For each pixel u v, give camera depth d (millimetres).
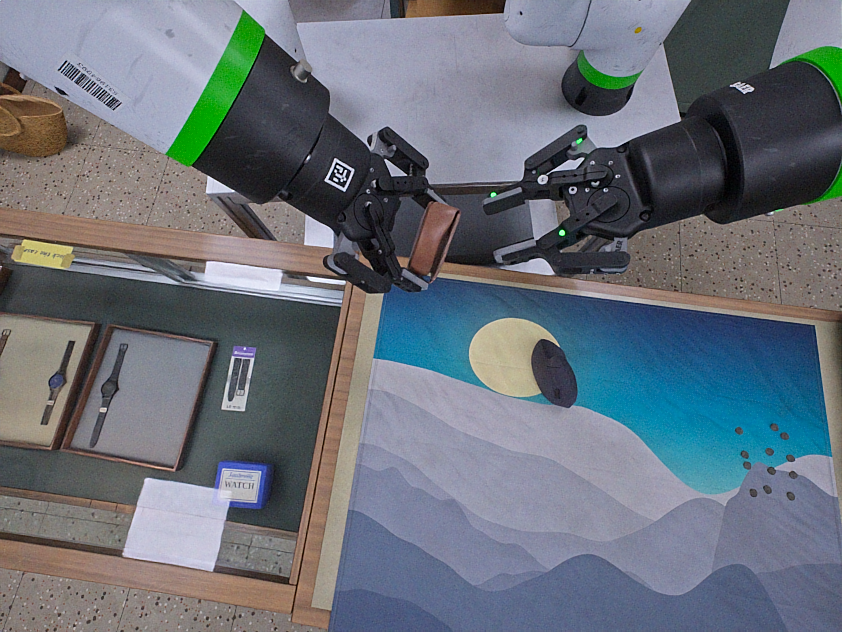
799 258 1670
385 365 680
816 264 1662
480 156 844
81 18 181
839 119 240
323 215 305
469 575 597
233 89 219
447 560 602
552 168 361
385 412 660
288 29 700
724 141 272
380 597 592
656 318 689
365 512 622
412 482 632
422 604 589
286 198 297
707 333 680
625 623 577
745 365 665
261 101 230
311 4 2094
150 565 613
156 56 198
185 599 1408
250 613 1392
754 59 1507
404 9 1819
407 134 863
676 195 286
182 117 218
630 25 674
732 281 1652
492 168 836
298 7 2091
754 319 684
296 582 603
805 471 622
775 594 582
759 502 612
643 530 606
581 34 690
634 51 719
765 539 600
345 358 688
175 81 206
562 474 629
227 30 213
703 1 1338
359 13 2070
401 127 868
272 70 233
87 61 192
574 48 728
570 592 588
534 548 604
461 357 680
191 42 203
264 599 597
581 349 678
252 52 223
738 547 598
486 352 681
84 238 758
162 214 1799
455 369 675
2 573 1446
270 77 231
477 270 722
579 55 813
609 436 642
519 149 846
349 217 316
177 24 198
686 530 605
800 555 594
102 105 212
